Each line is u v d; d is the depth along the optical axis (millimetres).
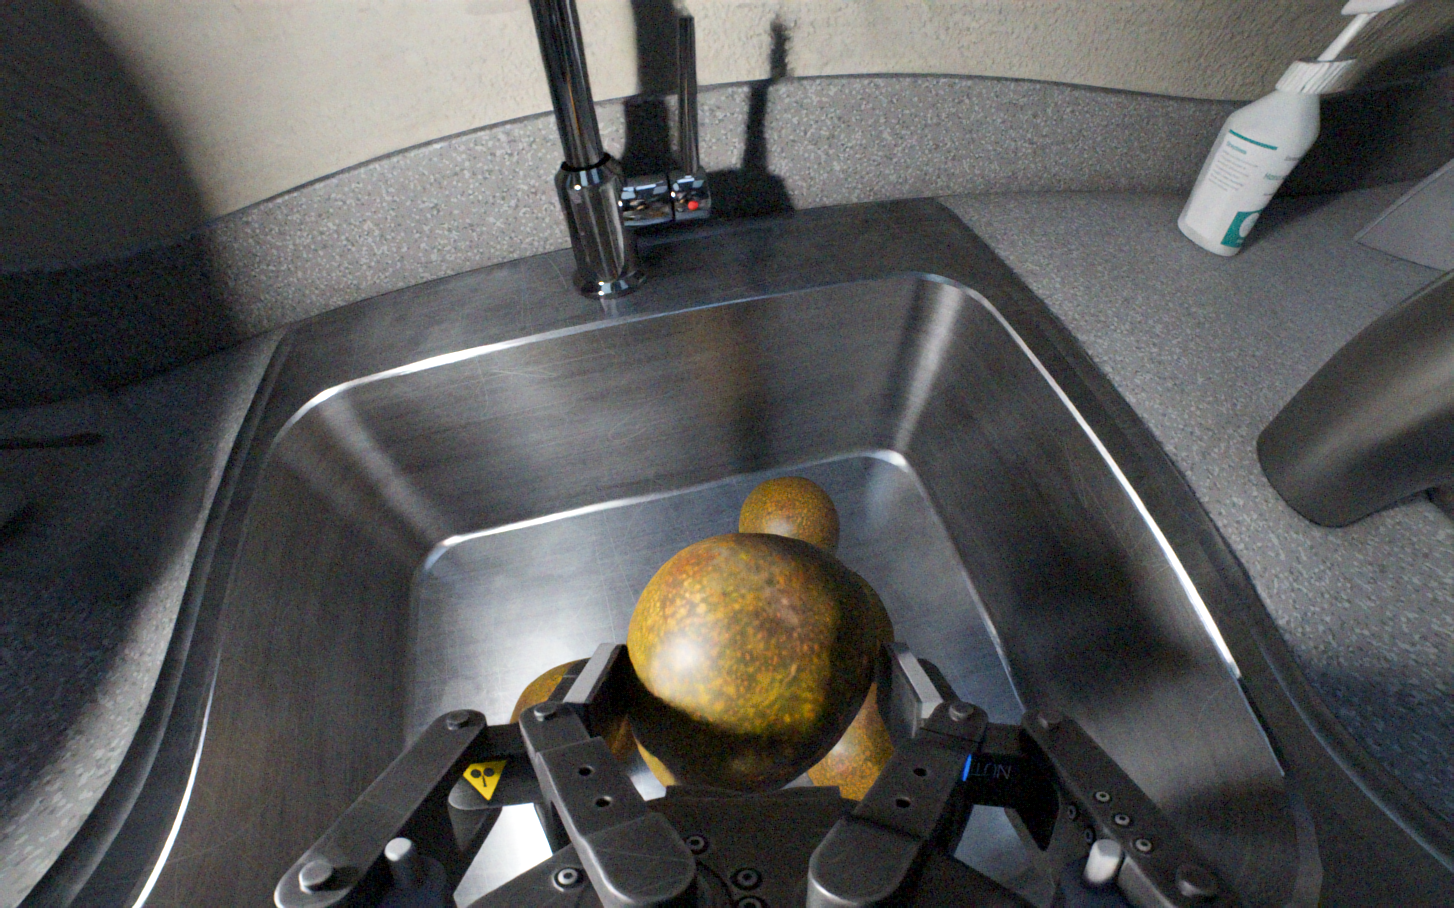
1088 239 378
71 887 150
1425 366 161
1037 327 310
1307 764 155
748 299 337
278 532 274
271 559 263
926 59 335
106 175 253
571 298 343
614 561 422
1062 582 296
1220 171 332
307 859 61
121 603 222
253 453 280
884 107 346
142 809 163
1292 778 154
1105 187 429
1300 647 184
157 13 212
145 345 325
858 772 258
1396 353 168
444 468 383
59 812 166
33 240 270
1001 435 336
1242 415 266
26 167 246
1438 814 145
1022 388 308
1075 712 292
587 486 434
